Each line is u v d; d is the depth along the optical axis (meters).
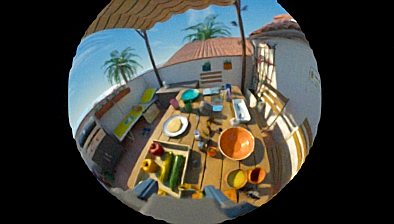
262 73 1.074
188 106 0.630
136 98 2.004
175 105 0.705
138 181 0.186
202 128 0.500
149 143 0.444
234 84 1.813
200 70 1.810
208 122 0.534
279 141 0.567
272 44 0.601
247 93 1.578
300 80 0.279
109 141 0.663
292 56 0.315
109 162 0.475
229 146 0.344
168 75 2.060
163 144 0.419
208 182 0.213
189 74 1.928
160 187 0.191
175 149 0.389
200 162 0.310
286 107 0.546
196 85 1.668
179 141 0.442
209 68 1.694
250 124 0.421
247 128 0.415
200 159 0.325
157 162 0.319
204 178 0.234
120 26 0.528
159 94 1.800
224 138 0.377
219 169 0.258
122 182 0.376
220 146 0.321
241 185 0.135
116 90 1.349
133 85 1.895
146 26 1.011
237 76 1.677
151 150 0.314
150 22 0.980
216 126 0.489
